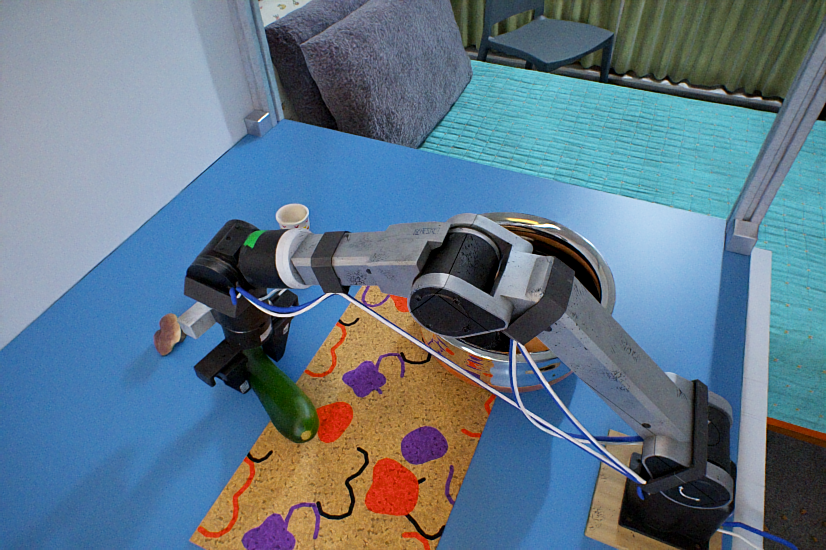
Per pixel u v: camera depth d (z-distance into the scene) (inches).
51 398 29.63
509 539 24.24
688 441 19.84
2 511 25.63
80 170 33.39
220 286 22.31
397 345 31.20
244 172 42.77
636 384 18.82
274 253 20.82
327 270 20.00
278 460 26.79
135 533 24.81
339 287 20.49
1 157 29.04
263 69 43.61
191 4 37.51
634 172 61.85
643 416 19.47
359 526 24.62
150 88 36.35
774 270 51.31
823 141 65.03
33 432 28.31
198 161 42.16
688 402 20.71
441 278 17.46
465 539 24.29
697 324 31.85
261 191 41.13
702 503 20.48
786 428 51.60
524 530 24.48
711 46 106.87
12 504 25.84
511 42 95.77
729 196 58.67
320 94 59.22
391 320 32.42
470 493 25.64
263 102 45.43
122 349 31.69
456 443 27.15
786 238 54.10
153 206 39.34
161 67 36.69
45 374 30.67
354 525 24.66
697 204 57.93
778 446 64.18
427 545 24.01
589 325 18.17
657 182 60.55
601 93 73.23
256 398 29.31
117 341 32.09
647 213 38.39
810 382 47.75
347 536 24.35
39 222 31.93
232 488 25.92
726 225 37.37
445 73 66.95
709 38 105.91
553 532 24.39
